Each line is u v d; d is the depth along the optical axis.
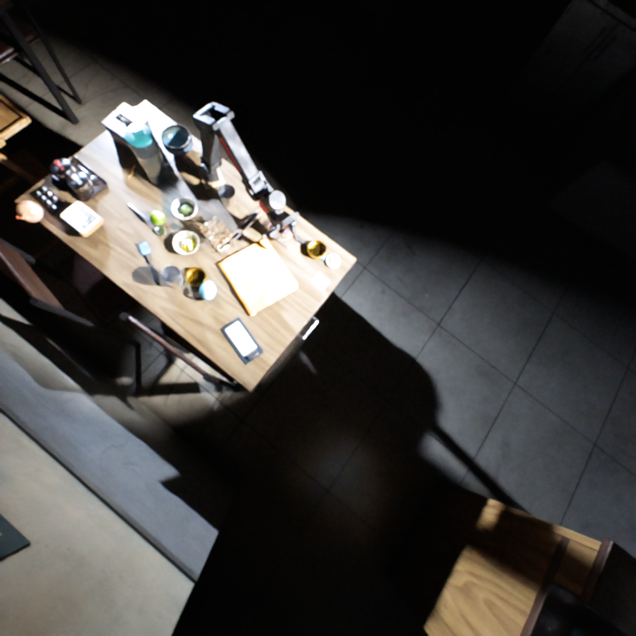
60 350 1.626
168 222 1.418
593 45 2.176
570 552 1.059
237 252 1.421
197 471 1.517
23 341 1.364
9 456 0.705
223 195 1.459
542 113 2.634
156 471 1.183
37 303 1.140
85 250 1.342
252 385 1.285
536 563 1.129
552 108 2.569
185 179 1.481
